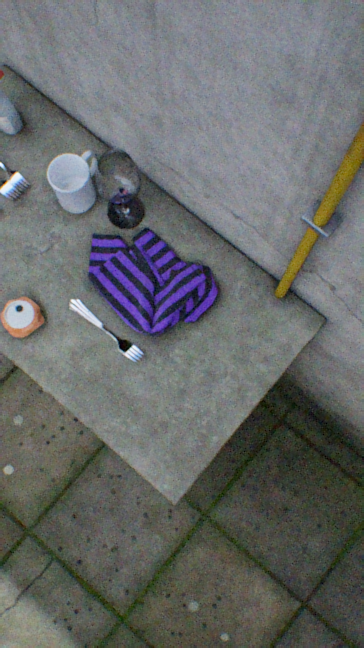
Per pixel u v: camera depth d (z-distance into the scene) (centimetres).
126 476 192.3
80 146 124.5
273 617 182.8
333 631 182.0
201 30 71.3
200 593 184.3
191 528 188.7
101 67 98.2
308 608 183.5
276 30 62.3
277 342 114.8
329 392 158.4
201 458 109.6
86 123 124.0
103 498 190.8
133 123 107.1
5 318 111.9
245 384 112.9
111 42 89.1
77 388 112.6
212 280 115.5
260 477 192.4
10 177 122.5
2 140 124.7
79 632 181.6
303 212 89.3
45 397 198.3
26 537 188.1
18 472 192.7
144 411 111.6
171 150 104.8
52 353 114.2
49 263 118.5
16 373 200.2
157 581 185.1
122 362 113.8
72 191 111.8
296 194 86.5
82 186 112.1
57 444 194.8
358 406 150.2
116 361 113.9
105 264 116.5
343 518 189.6
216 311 116.2
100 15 84.9
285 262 108.9
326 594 184.3
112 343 114.7
